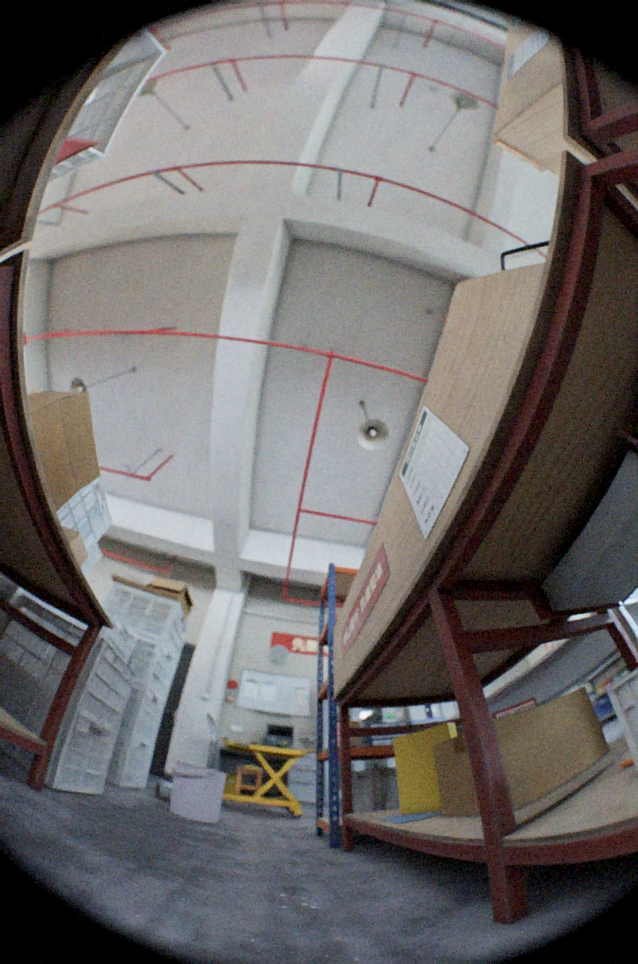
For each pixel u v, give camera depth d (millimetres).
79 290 2252
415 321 2969
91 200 1464
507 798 200
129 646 1393
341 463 3963
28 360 2245
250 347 2475
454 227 2282
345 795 693
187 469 3926
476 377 521
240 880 177
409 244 1968
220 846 371
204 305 2745
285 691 3484
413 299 2824
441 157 1705
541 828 115
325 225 1882
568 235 240
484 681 1080
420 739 691
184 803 666
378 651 821
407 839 285
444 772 483
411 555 703
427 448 722
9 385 281
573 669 1171
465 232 2304
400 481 896
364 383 3382
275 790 2156
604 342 335
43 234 1158
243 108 1144
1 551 578
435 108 1177
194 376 3214
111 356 2902
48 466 478
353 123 1452
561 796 194
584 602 508
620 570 458
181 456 3808
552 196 1736
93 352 2814
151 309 2663
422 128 1441
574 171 155
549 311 322
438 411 692
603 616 578
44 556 564
